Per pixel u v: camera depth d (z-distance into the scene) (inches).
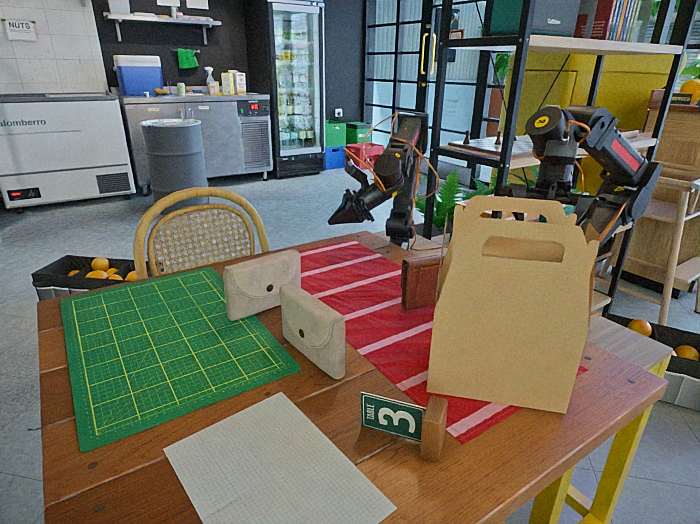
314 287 37.12
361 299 35.31
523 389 23.88
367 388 25.64
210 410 23.83
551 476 20.97
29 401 66.28
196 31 180.18
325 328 25.04
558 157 27.83
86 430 22.26
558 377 23.13
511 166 54.88
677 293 98.14
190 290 36.13
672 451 59.25
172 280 37.75
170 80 181.08
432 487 19.66
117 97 149.42
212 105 166.93
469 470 20.52
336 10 209.55
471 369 24.10
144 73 162.47
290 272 33.43
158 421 22.88
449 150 61.11
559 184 29.79
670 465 57.15
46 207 154.30
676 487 54.15
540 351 22.77
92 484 19.57
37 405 65.55
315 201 165.61
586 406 24.52
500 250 25.32
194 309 33.35
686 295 100.40
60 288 88.20
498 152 57.26
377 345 29.53
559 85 99.91
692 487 54.18
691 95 91.05
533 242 24.69
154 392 24.89
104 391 24.91
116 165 156.16
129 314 32.56
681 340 72.39
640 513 50.91
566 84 97.99
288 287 28.37
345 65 221.87
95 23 161.32
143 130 139.67
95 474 20.04
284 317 28.97
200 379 25.97
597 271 111.66
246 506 18.68
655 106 92.77
